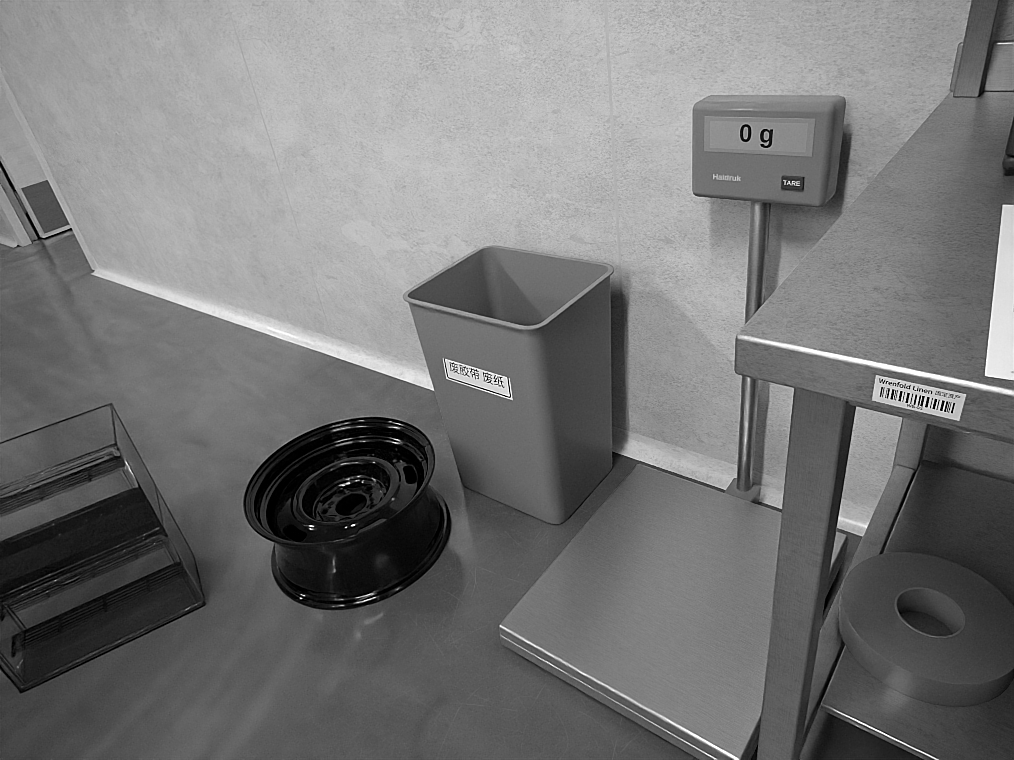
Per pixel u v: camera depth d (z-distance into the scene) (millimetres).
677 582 1273
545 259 1517
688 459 1639
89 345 2713
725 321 1389
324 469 1594
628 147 1327
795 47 1067
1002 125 803
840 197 1137
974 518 1096
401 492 1498
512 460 1506
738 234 1279
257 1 1755
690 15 1138
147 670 1369
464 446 1596
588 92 1320
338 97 1751
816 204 1064
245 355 2457
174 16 2000
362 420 1673
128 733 1257
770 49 1090
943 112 876
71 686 1361
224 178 2280
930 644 877
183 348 2574
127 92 2384
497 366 1360
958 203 636
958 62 931
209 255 2624
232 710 1268
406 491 1501
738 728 1034
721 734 1030
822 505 588
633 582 1287
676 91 1215
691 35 1152
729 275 1332
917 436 1187
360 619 1403
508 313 1669
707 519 1393
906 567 979
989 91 927
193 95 2146
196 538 1677
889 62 1003
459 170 1624
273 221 2229
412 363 2151
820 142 1015
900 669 859
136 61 2248
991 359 431
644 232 1400
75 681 1370
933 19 948
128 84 2353
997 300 487
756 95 1085
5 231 4066
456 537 1560
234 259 2519
